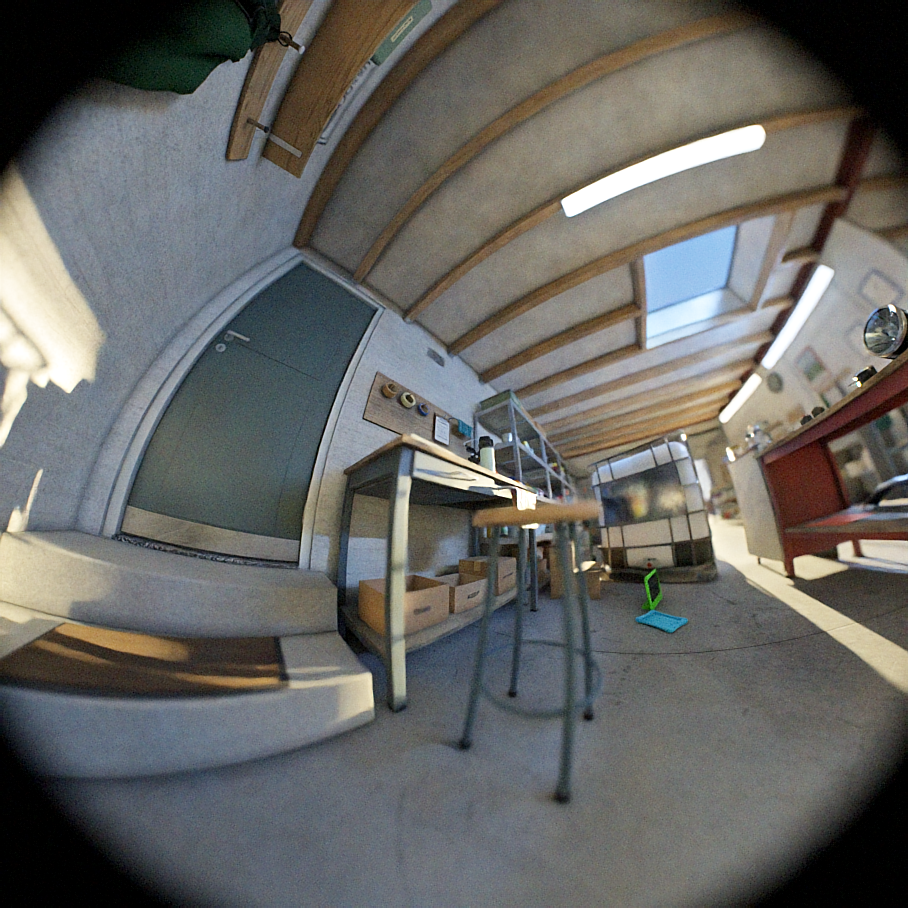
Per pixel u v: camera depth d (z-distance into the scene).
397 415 1.287
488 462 1.007
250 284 0.574
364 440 1.075
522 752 0.172
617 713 0.206
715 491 2.463
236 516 0.524
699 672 0.190
